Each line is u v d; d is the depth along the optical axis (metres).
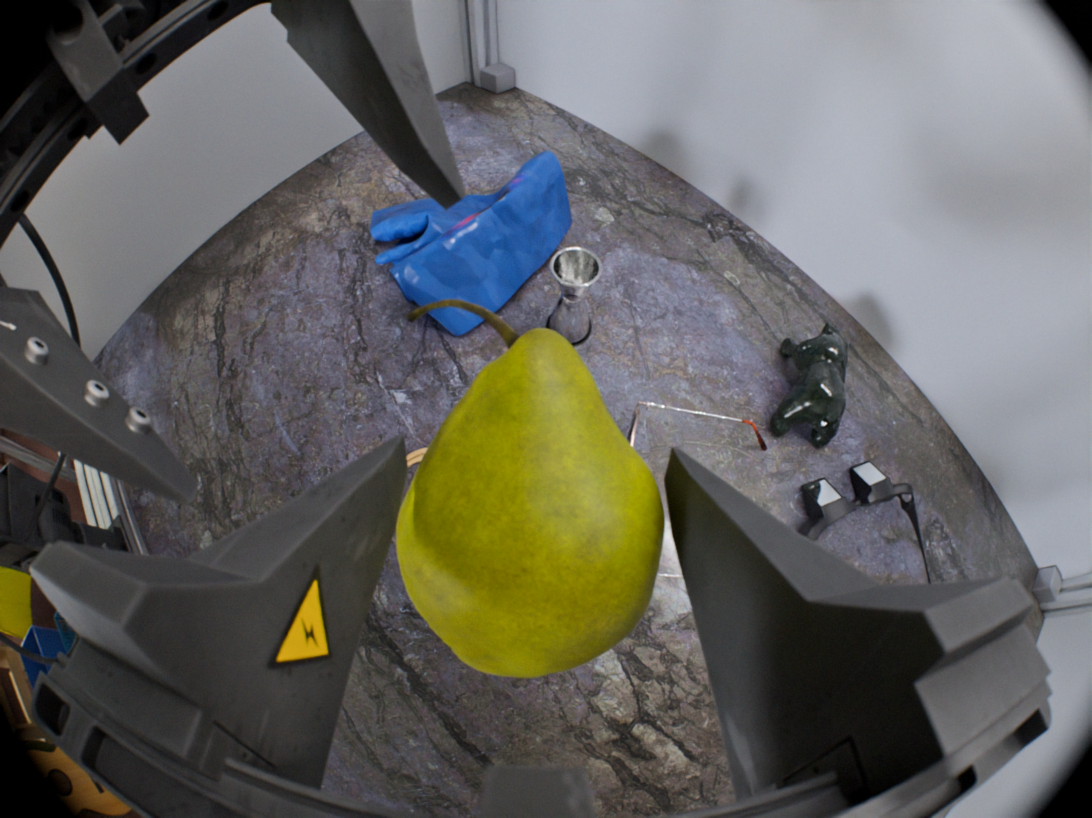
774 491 0.351
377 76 0.067
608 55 0.414
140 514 0.310
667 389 0.383
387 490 0.090
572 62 0.459
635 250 0.440
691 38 0.327
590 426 0.096
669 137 0.455
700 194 0.481
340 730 0.262
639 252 0.439
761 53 0.289
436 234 0.373
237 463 0.340
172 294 0.411
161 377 0.368
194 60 0.250
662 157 0.487
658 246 0.444
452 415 0.104
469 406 0.102
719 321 0.412
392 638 0.297
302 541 0.059
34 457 0.762
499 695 0.285
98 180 0.246
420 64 0.068
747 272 0.438
